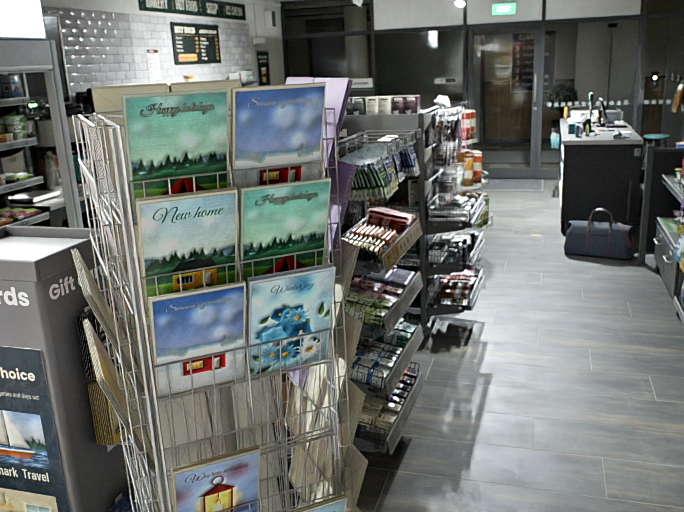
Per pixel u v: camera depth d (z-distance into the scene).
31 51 3.844
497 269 5.801
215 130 0.895
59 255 1.262
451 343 4.360
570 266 5.791
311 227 0.993
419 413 3.525
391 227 3.010
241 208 0.930
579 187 6.748
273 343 1.028
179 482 0.983
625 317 4.648
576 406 3.522
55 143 4.161
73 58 5.783
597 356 4.081
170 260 0.924
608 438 3.221
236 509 1.072
